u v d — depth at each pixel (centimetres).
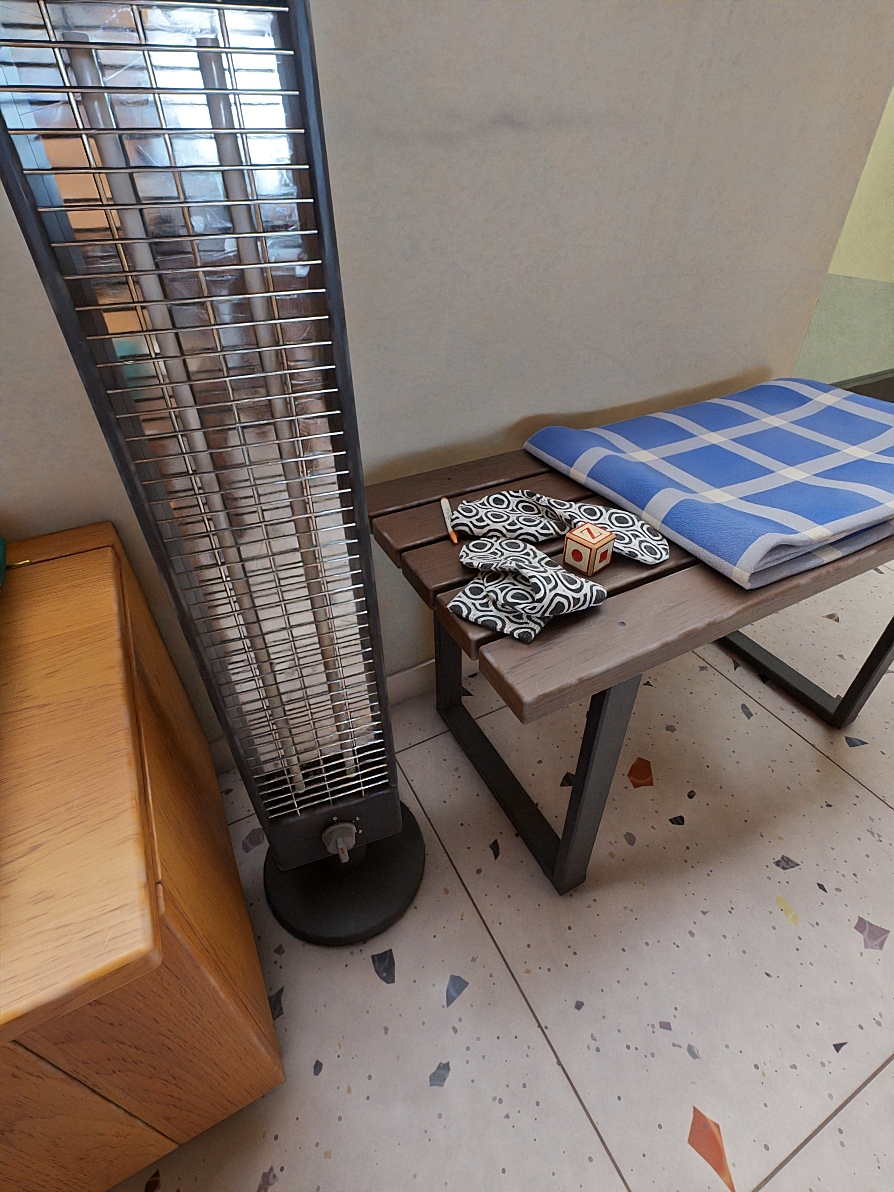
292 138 30.7
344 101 50.4
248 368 36.6
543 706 41.9
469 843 78.2
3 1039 25.7
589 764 55.2
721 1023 61.7
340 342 34.1
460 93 54.2
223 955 42.7
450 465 77.1
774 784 84.9
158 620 69.4
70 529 58.7
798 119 73.1
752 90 68.0
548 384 77.4
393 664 93.4
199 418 37.3
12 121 25.6
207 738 83.3
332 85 49.4
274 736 51.8
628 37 58.4
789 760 88.2
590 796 59.1
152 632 62.9
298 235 33.4
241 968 48.5
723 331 87.3
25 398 51.3
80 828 32.3
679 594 50.3
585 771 56.3
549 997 63.8
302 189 31.8
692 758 88.8
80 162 28.5
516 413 77.5
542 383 76.8
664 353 84.1
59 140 27.8
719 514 53.6
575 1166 53.1
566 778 86.2
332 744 55.0
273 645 45.7
